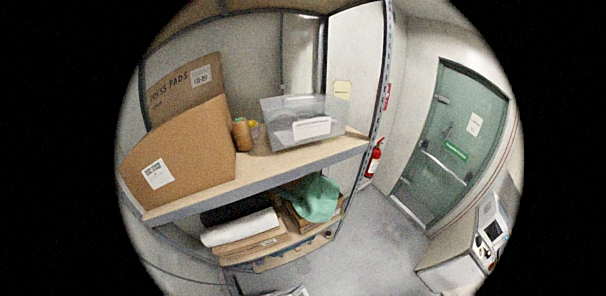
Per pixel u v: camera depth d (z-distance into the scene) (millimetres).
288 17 312
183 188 186
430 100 821
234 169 289
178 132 134
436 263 533
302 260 1064
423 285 561
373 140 445
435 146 1006
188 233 592
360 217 1511
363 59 657
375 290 721
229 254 448
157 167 114
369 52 637
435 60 555
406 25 537
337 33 470
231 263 467
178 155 151
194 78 224
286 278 875
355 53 604
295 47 444
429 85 759
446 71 559
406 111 1124
